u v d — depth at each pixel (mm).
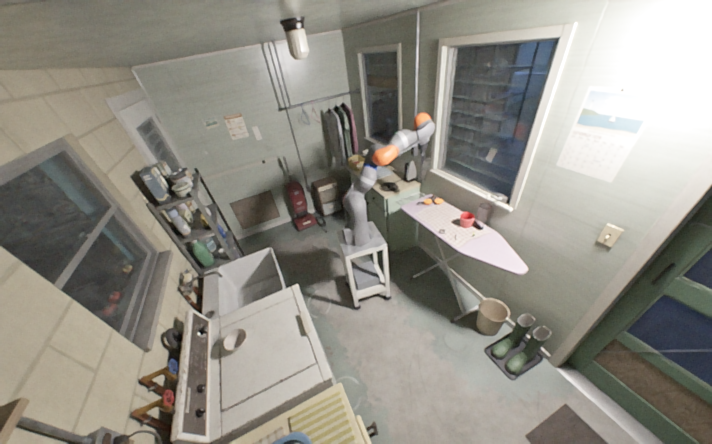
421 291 2617
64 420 727
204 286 1924
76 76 1477
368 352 2197
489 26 1448
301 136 3455
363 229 2087
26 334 717
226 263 2166
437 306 2451
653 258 1206
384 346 2218
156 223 1739
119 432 877
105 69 1892
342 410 1092
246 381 1252
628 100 1049
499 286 2134
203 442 1056
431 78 1989
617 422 1603
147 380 1048
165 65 2539
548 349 1901
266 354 1349
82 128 1339
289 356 1321
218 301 1781
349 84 3322
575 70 1170
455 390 1874
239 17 817
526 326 1825
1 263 724
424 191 2638
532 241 1695
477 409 1764
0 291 696
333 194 3804
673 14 876
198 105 2817
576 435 1580
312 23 1528
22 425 621
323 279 2958
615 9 992
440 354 2093
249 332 1473
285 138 3383
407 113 2426
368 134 3396
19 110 990
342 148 3221
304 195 3791
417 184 2618
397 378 1998
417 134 1780
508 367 1903
